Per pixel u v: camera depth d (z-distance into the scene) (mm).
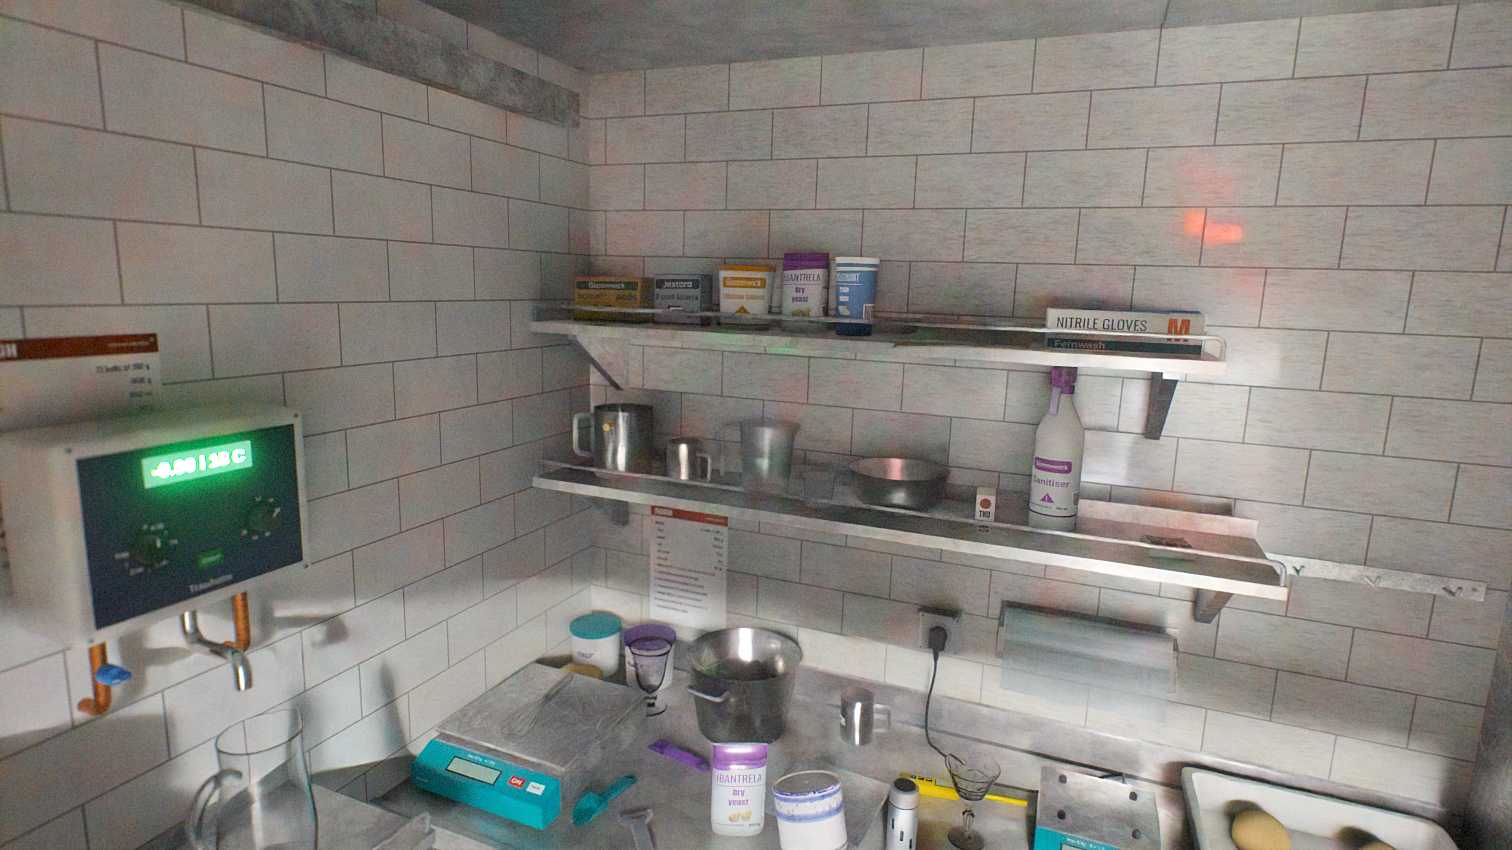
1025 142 1517
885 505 1501
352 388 1330
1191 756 1546
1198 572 1274
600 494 1686
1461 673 1373
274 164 1169
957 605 1699
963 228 1583
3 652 921
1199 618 1475
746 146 1732
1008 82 1514
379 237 1353
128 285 1006
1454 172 1280
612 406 1846
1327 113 1333
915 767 1606
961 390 1630
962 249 1590
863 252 1667
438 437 1521
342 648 1360
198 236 1079
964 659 1710
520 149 1660
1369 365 1360
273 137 1164
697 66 1749
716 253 1796
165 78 1023
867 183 1643
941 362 1638
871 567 1761
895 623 1759
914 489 1478
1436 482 1348
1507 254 1270
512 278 1674
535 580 1843
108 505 898
